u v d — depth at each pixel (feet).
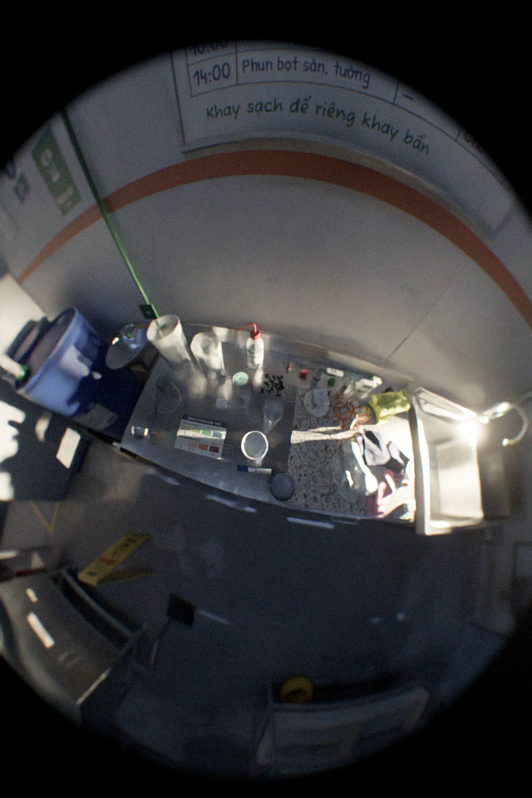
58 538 3.222
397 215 0.646
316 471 1.668
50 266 1.373
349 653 2.136
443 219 0.450
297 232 1.096
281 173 0.700
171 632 2.580
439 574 2.576
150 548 3.564
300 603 3.002
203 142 0.510
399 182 0.446
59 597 1.630
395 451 1.674
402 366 1.941
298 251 1.250
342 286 1.405
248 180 0.787
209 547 3.671
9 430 1.982
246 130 0.441
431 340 1.375
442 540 3.042
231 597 3.130
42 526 3.254
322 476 1.644
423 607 2.245
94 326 2.960
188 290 1.932
